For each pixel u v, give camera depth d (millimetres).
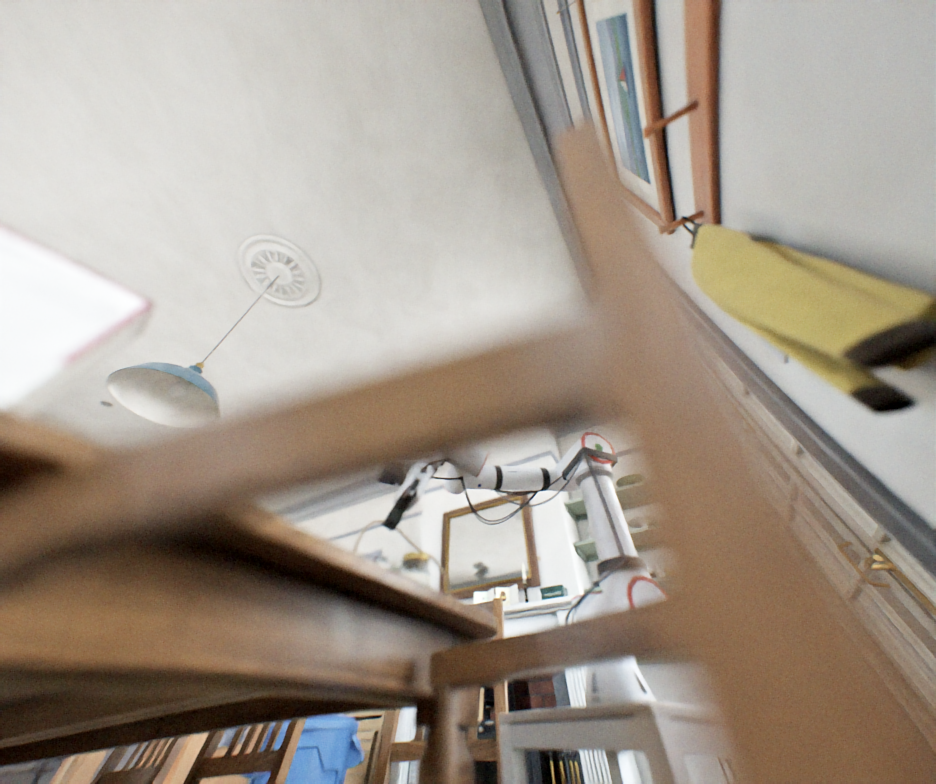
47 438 263
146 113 2071
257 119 2071
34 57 1946
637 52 893
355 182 2291
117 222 2478
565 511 3010
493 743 1054
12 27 1879
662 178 1008
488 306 2961
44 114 2099
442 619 626
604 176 209
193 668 330
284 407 152
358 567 454
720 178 779
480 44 1859
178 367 1650
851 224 526
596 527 913
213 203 2381
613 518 905
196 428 162
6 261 379
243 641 372
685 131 843
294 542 390
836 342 463
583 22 1142
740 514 71
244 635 375
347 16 1797
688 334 105
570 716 681
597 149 244
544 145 2136
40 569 173
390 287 2826
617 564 816
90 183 2321
